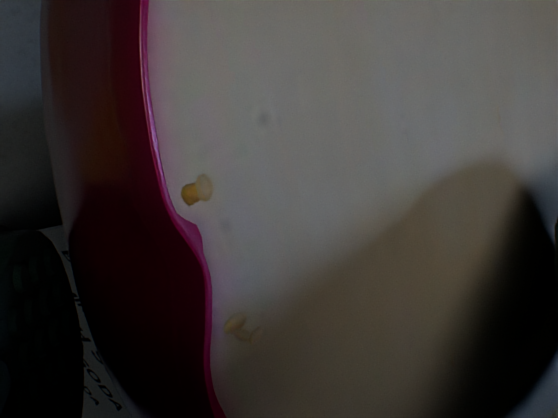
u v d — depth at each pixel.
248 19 0.089
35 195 0.384
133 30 0.083
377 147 0.100
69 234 0.109
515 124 0.113
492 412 0.115
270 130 0.092
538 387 0.119
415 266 0.105
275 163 0.092
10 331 0.100
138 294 0.097
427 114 0.104
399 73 0.101
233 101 0.089
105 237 0.099
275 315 0.094
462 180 0.108
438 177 0.106
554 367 0.121
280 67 0.092
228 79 0.088
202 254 0.088
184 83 0.086
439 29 0.104
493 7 0.109
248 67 0.090
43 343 0.107
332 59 0.096
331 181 0.097
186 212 0.087
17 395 0.100
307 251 0.096
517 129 0.113
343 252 0.098
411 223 0.104
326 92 0.095
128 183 0.089
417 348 0.106
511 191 0.113
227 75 0.088
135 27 0.083
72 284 0.299
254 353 0.093
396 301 0.104
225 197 0.089
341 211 0.098
